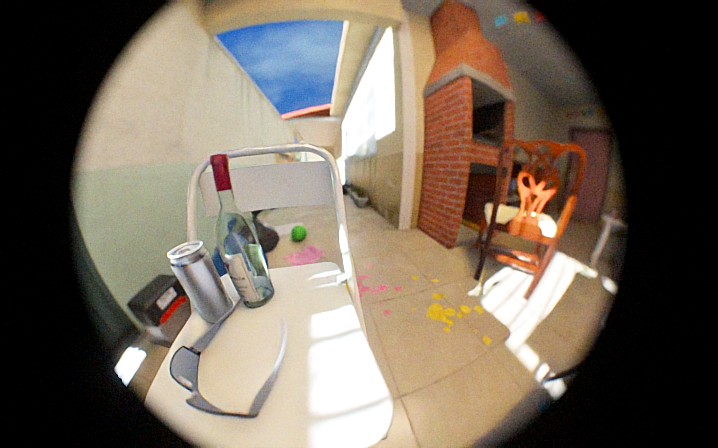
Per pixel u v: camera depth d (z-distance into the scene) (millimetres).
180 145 769
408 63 1119
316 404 110
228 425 62
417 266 1025
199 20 478
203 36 619
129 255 388
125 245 372
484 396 233
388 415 95
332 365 160
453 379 331
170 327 385
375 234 1594
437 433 177
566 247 850
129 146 374
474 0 498
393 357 461
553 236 453
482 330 483
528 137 1648
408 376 381
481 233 1116
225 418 69
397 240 1438
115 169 311
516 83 1304
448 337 499
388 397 116
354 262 1120
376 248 1310
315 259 1161
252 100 1887
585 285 387
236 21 646
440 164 1221
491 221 732
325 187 386
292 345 186
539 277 500
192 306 221
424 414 245
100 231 236
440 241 1309
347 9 750
